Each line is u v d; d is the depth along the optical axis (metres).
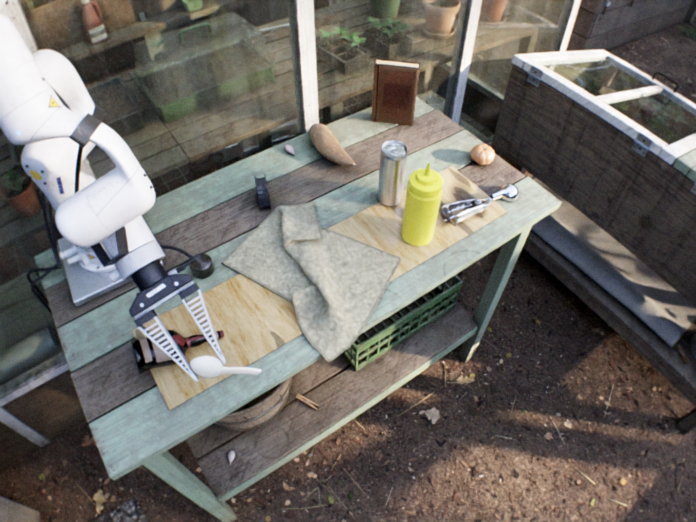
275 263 0.970
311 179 1.136
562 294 1.901
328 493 1.430
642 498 1.387
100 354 0.843
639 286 1.643
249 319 0.892
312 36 1.093
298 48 1.100
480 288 1.920
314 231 1.000
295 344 0.864
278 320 0.892
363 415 1.592
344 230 1.032
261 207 1.063
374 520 1.378
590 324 1.811
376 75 1.170
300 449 1.289
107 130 0.587
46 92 0.534
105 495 1.395
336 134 1.246
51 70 0.693
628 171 1.295
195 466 1.473
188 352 0.847
